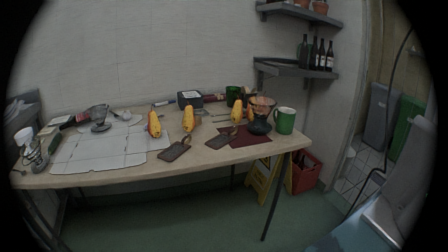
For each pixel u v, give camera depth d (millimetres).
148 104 1084
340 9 978
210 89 1198
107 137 713
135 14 849
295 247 1015
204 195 1478
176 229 1160
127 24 859
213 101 1114
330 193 1447
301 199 1418
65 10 655
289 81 1378
